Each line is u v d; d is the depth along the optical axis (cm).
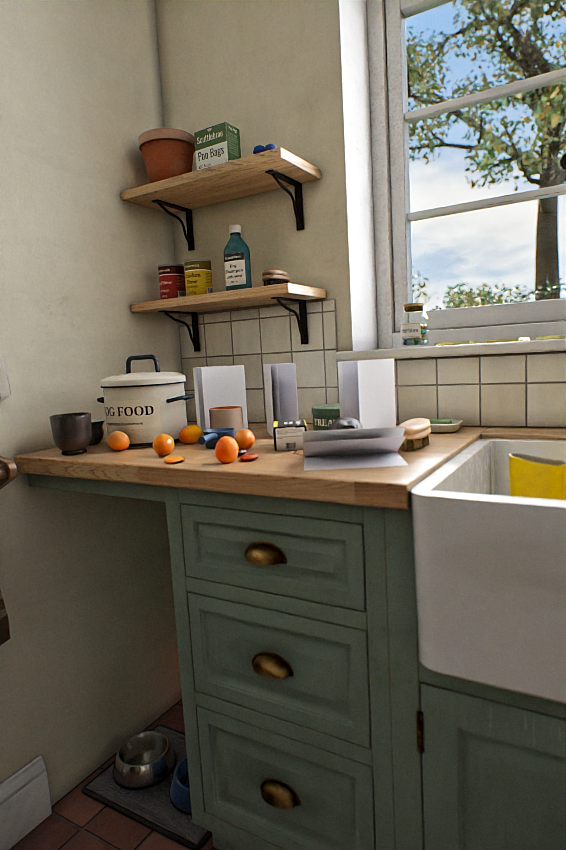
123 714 160.5
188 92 164.8
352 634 92.8
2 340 127.0
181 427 135.8
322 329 152.2
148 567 168.2
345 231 145.8
